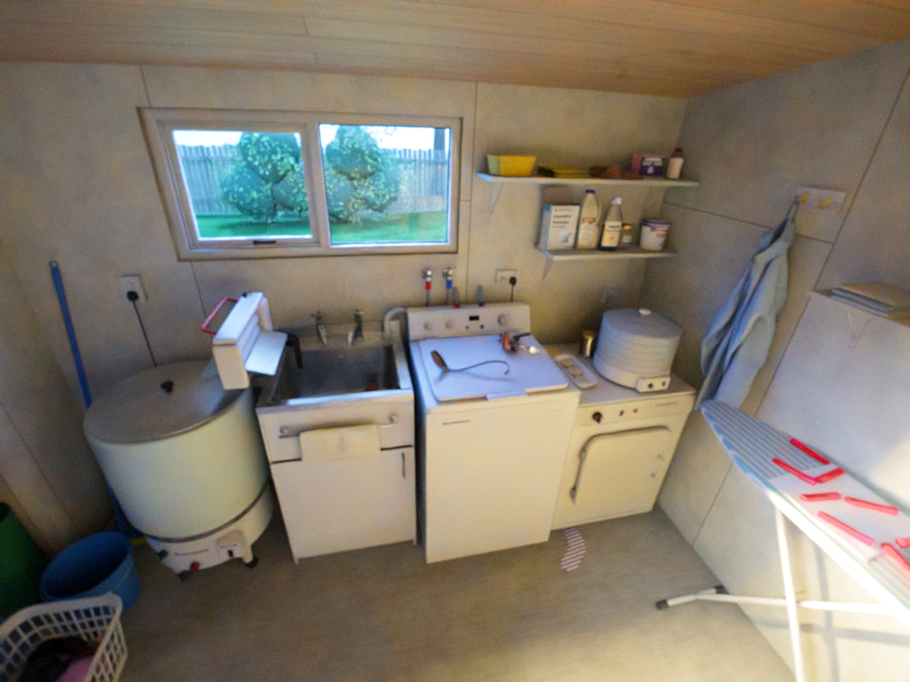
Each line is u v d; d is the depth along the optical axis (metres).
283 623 1.595
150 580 1.722
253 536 1.703
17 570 1.470
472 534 1.789
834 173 1.246
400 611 1.656
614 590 1.760
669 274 1.991
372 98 1.531
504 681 1.447
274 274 1.754
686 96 1.755
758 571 1.608
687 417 1.940
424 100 1.572
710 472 1.823
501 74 1.478
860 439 1.229
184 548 1.525
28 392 1.552
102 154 1.423
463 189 1.763
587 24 1.031
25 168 1.389
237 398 1.496
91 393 1.814
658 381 1.711
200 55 1.256
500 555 1.897
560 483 1.760
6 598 1.470
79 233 1.519
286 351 1.763
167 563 1.581
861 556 0.969
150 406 1.398
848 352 1.247
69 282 1.588
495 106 1.637
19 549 1.472
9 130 1.331
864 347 1.203
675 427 1.849
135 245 1.582
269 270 1.741
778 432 1.399
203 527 1.487
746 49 1.175
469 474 1.608
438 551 1.793
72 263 1.560
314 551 1.785
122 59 1.273
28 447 1.531
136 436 1.274
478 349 1.758
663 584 1.789
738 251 1.606
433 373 1.571
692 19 0.985
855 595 1.262
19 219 1.454
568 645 1.559
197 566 1.554
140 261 1.612
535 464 1.666
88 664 1.324
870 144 1.146
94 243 1.546
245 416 1.521
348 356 1.829
